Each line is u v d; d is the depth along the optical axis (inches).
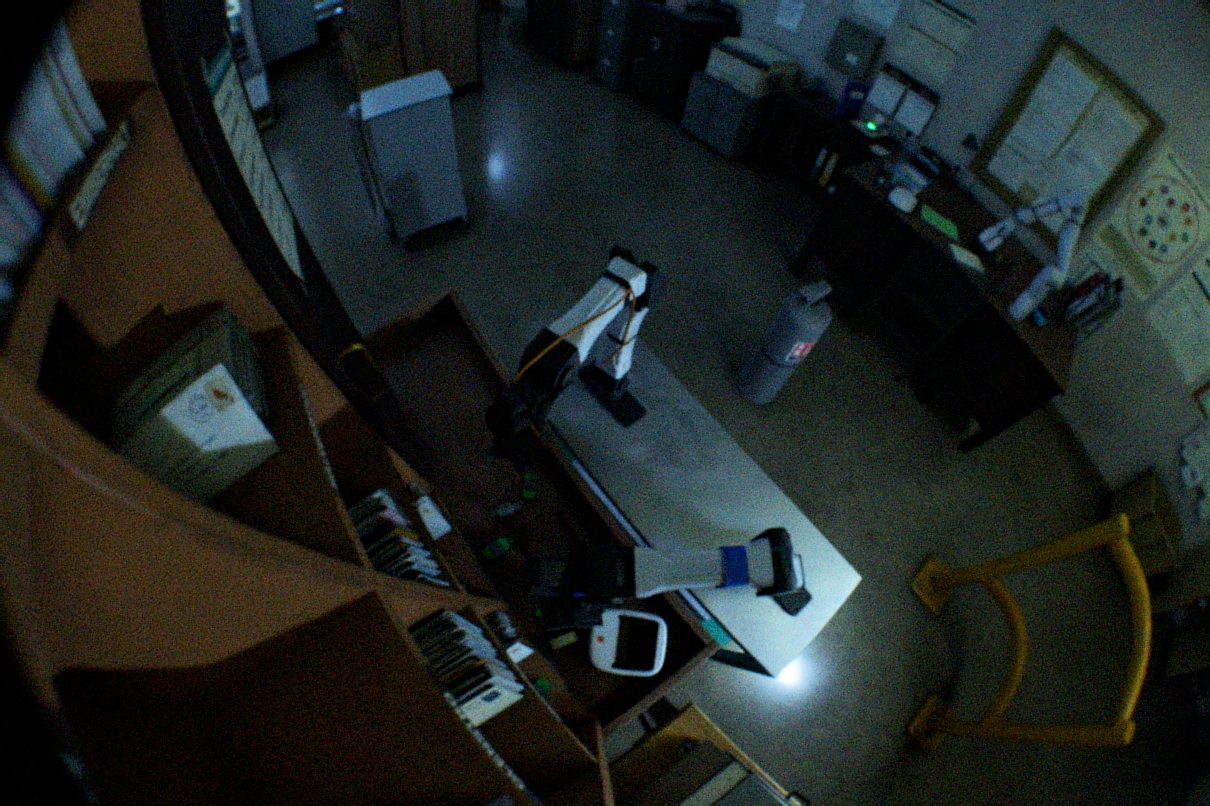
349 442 21.65
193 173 6.65
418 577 16.70
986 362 71.17
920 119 89.32
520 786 8.23
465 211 88.43
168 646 3.82
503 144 111.51
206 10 4.86
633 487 38.83
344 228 86.22
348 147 103.81
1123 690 23.43
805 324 61.40
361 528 17.21
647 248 97.18
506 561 33.27
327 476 11.31
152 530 2.85
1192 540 57.86
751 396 79.95
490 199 97.93
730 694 54.81
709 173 118.52
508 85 133.87
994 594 53.77
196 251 8.31
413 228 83.04
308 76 135.25
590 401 42.36
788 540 22.88
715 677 55.95
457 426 38.29
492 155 107.92
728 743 26.93
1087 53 43.57
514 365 76.34
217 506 9.46
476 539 33.63
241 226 9.42
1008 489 82.23
